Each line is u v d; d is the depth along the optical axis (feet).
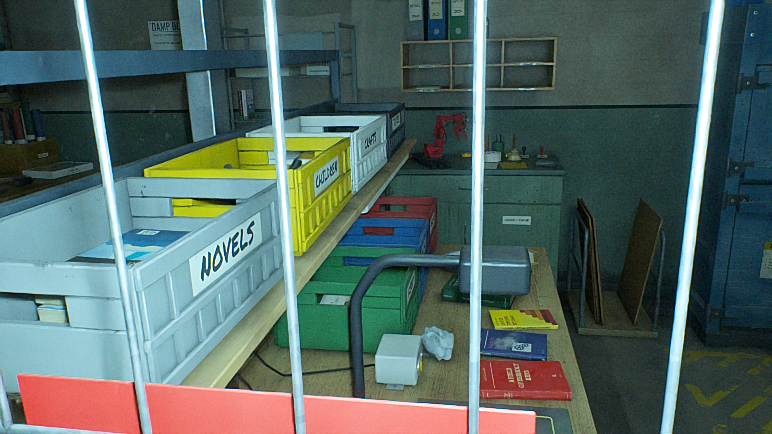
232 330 2.393
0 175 12.920
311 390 4.580
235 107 13.429
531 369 4.659
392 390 4.551
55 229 2.520
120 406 1.051
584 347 10.870
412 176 11.423
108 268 1.709
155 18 13.182
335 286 4.950
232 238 2.335
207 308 2.149
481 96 0.752
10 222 2.286
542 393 4.361
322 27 12.617
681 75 11.690
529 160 11.925
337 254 5.901
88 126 14.182
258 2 12.703
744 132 9.684
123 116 13.957
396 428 0.966
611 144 12.267
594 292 11.328
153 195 2.982
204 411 1.023
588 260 11.476
